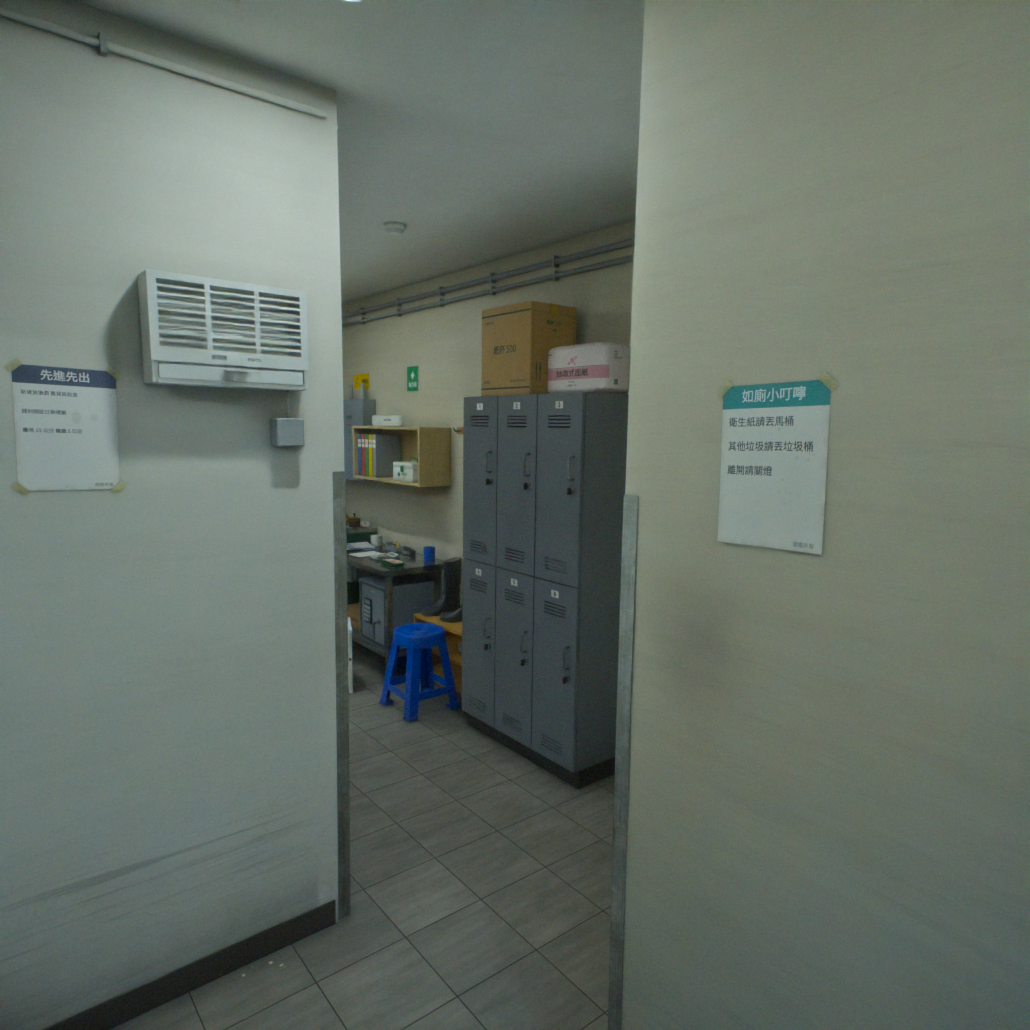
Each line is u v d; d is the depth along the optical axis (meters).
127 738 1.929
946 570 1.081
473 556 3.741
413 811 3.070
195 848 2.075
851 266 1.160
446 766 3.474
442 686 4.533
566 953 2.267
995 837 1.059
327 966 2.204
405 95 2.108
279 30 1.786
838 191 1.170
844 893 1.245
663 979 1.591
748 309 1.309
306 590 2.194
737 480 1.349
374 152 2.544
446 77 1.997
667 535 1.491
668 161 1.427
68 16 1.690
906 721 1.142
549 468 3.219
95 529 1.827
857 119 1.141
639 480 1.541
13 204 1.661
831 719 1.239
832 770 1.244
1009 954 1.058
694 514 1.433
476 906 2.476
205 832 2.087
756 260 1.290
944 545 1.081
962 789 1.087
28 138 1.666
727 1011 1.460
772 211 1.261
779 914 1.349
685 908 1.526
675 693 1.504
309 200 2.072
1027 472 0.994
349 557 4.842
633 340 1.528
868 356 1.148
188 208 1.881
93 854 1.912
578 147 2.468
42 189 1.690
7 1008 1.836
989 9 1.000
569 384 3.275
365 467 5.119
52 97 1.686
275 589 2.134
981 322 1.025
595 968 2.208
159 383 1.829
